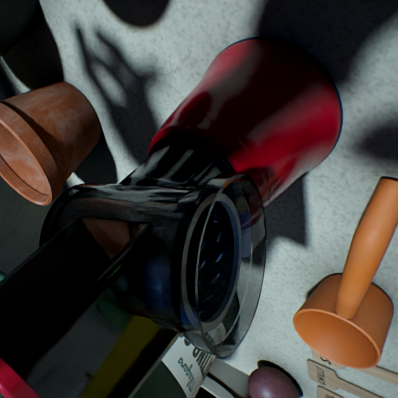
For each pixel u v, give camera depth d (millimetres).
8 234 593
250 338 557
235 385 892
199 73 313
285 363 538
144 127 401
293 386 537
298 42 248
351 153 274
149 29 317
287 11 239
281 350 521
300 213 341
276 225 370
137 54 343
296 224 352
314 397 548
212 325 197
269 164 229
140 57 343
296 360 513
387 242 252
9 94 550
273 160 230
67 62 414
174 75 331
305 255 371
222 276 224
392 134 247
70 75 426
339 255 343
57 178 403
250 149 222
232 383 892
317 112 246
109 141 460
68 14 366
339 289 290
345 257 340
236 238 218
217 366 922
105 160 494
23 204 600
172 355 411
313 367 490
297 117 238
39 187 468
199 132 224
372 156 265
